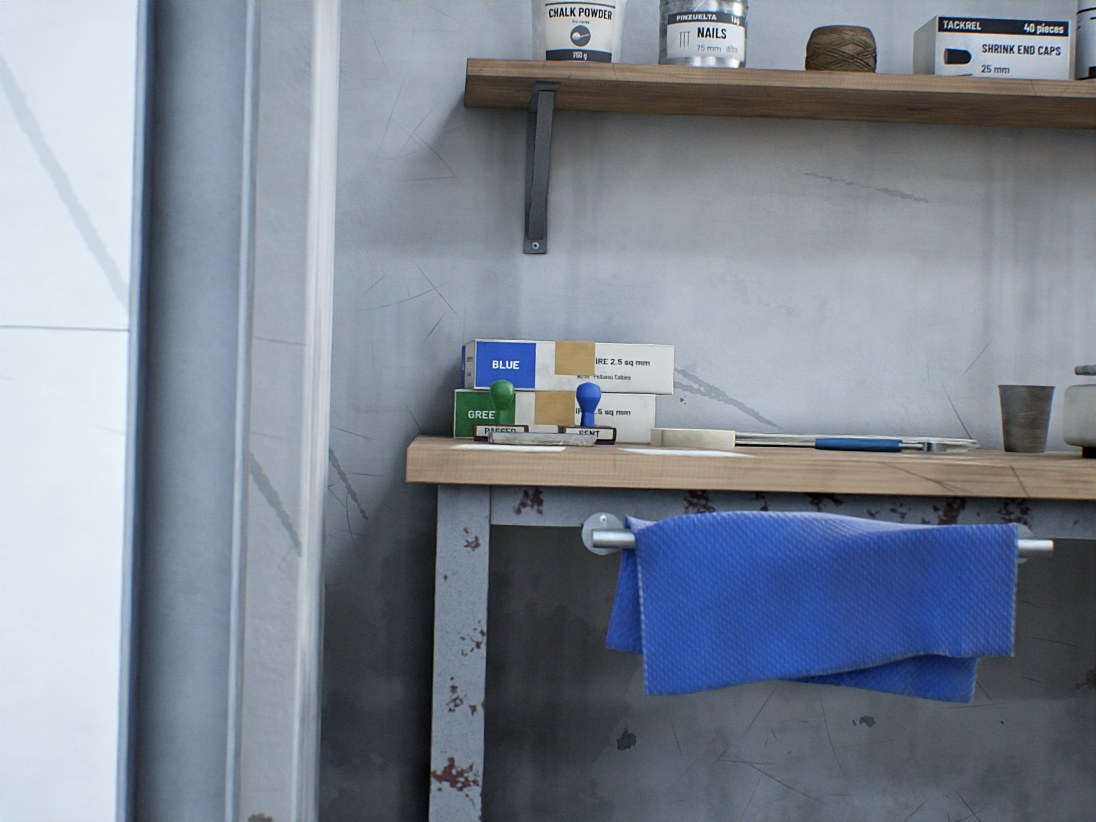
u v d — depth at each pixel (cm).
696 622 166.9
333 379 248.1
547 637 249.8
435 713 176.9
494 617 249.4
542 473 174.3
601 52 231.9
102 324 137.7
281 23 156.1
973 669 173.1
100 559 137.8
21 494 137.5
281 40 156.2
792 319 251.3
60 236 137.5
